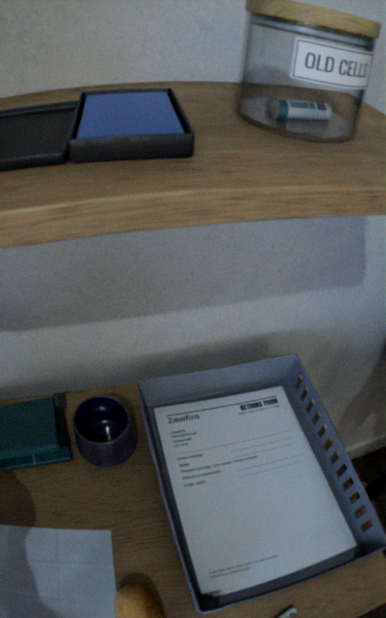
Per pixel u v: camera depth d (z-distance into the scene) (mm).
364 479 1287
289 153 254
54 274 502
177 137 221
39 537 448
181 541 471
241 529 485
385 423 1236
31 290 508
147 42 345
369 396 1027
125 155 222
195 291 590
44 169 214
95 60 343
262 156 245
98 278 527
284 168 235
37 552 431
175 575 436
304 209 231
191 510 502
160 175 214
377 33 227
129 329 606
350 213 242
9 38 297
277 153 252
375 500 1222
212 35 355
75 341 592
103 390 645
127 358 648
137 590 377
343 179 234
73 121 231
